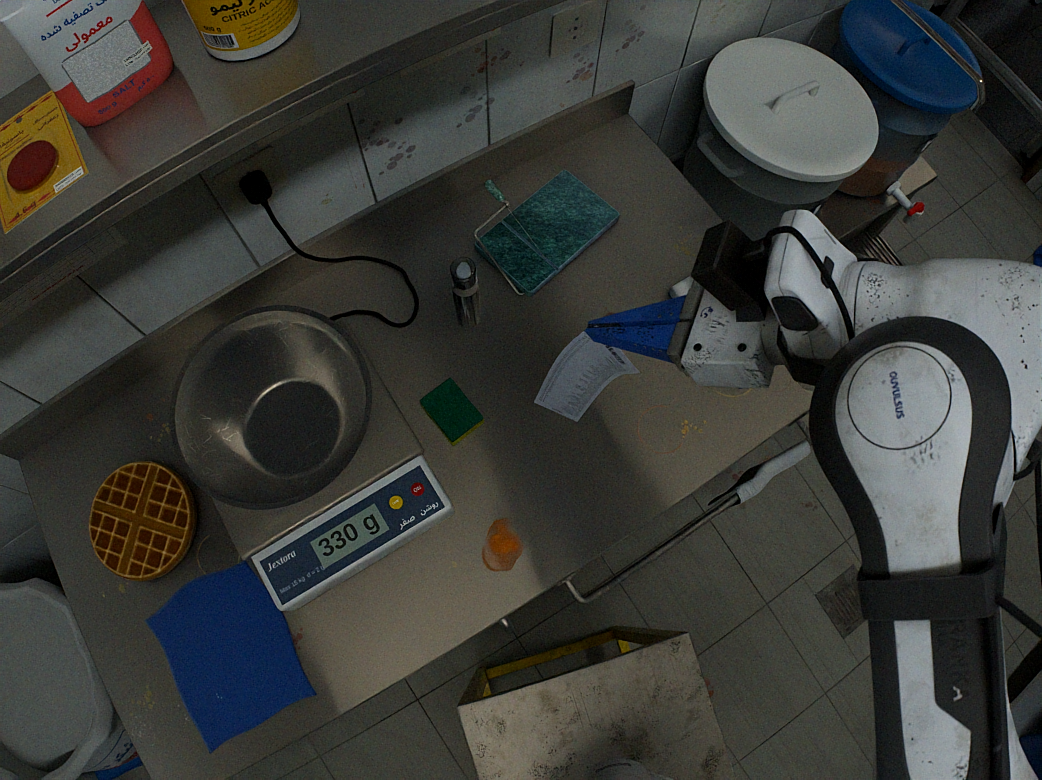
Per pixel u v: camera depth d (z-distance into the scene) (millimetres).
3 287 443
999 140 2260
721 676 1675
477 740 958
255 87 489
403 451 880
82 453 966
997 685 230
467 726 964
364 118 837
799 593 1740
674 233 1090
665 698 978
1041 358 317
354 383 844
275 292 1038
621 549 1778
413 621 901
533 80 960
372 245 1077
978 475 257
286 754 1601
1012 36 2476
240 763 834
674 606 1732
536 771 944
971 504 256
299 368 894
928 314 356
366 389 789
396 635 895
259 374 884
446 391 977
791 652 1692
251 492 798
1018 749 241
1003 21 2507
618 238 1085
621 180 1121
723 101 1074
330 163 875
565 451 976
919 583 257
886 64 1130
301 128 788
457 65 845
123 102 477
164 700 857
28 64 490
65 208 456
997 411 259
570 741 958
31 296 725
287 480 855
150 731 842
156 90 491
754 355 448
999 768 222
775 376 1015
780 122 1070
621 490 960
